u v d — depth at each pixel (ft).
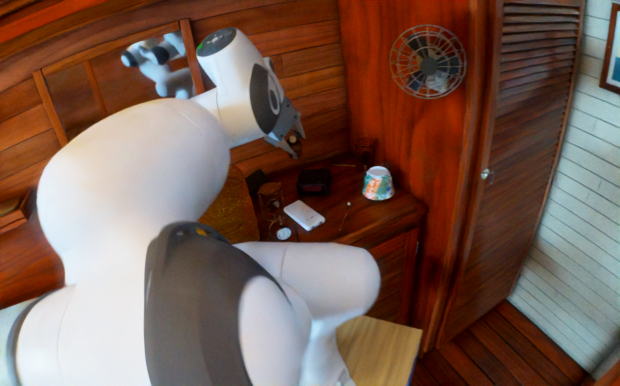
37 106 2.706
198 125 0.820
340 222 3.526
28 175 2.952
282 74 3.803
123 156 0.577
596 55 2.773
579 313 4.000
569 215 3.854
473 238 3.415
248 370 0.414
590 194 3.453
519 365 4.435
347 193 3.931
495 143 2.830
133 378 0.395
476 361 4.686
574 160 3.549
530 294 4.930
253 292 0.492
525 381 4.188
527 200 3.732
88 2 1.888
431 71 2.318
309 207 3.712
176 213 0.656
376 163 4.258
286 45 3.645
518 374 4.316
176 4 2.910
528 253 4.770
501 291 4.859
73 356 0.424
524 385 4.143
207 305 0.430
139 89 3.133
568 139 3.540
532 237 4.383
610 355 3.104
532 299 4.904
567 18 2.517
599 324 3.665
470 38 2.238
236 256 0.540
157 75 3.152
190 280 0.453
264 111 1.518
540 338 4.714
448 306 4.037
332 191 4.000
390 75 3.331
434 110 2.941
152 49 2.999
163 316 0.416
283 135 2.253
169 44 3.053
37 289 3.489
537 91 2.790
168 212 0.631
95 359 0.412
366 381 2.171
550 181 3.814
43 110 2.757
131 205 0.562
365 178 3.707
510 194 3.395
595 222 3.476
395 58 3.148
